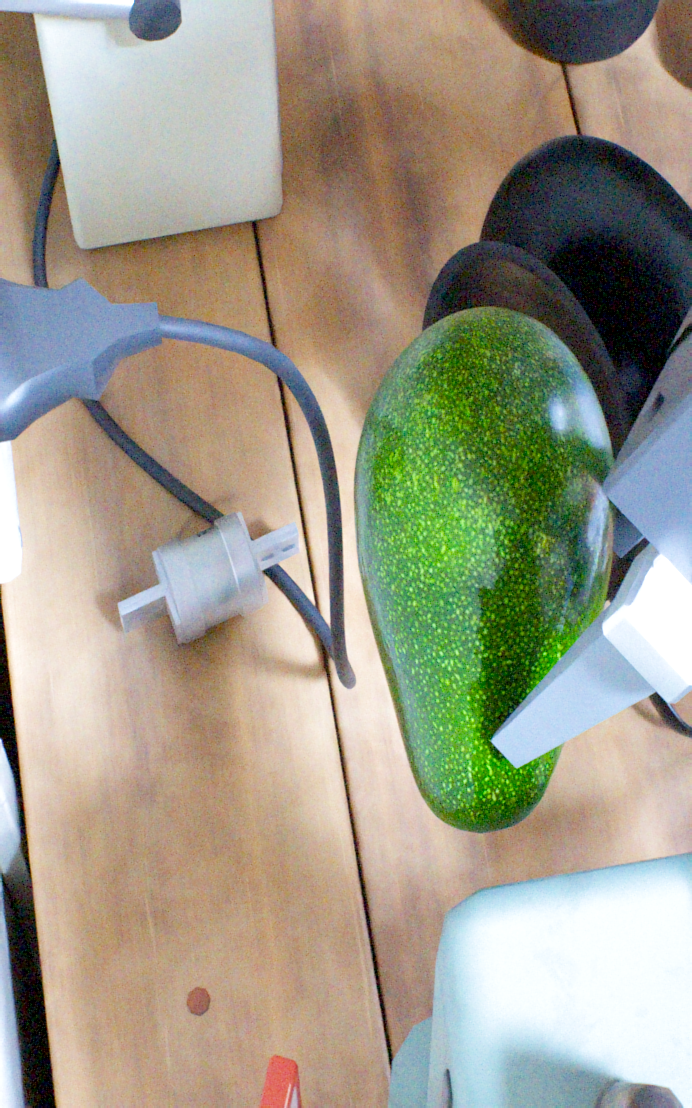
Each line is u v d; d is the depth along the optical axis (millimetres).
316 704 762
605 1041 477
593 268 702
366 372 809
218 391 807
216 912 736
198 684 766
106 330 544
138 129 770
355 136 847
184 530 787
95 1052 719
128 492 793
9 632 774
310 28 865
